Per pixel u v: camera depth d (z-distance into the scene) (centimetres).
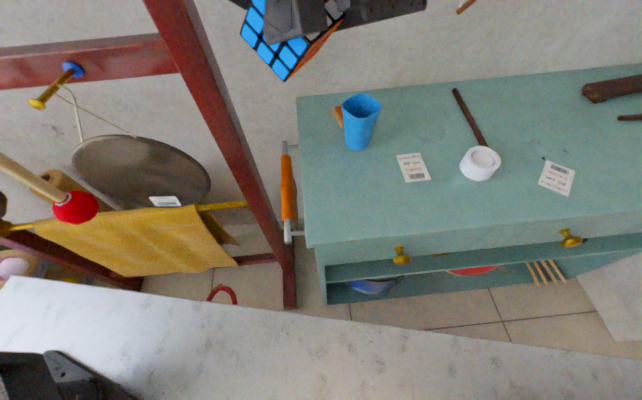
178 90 62.9
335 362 35.6
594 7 55.8
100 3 47.3
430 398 33.1
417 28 56.0
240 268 122.3
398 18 54.0
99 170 45.2
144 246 83.0
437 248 54.7
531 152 54.1
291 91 65.9
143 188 50.1
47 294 42.3
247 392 34.2
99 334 38.8
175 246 83.1
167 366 36.2
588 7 55.7
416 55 61.1
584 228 52.8
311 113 63.5
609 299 101.2
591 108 60.1
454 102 63.3
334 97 66.3
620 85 59.7
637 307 92.6
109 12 48.6
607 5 55.7
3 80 36.1
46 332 39.2
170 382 35.2
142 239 79.7
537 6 54.6
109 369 36.3
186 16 31.1
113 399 33.7
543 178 50.3
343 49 58.3
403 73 64.6
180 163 45.9
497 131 57.6
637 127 56.4
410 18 54.2
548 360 34.7
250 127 74.4
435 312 108.7
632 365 34.0
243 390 34.4
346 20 22.9
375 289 99.8
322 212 48.7
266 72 61.1
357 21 22.2
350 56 59.8
